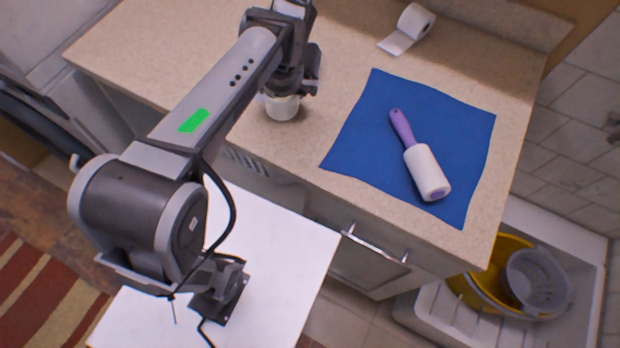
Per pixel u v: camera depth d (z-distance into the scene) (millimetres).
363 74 799
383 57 824
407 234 651
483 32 873
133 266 311
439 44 849
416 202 661
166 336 589
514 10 800
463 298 1393
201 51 813
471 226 646
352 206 672
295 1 463
